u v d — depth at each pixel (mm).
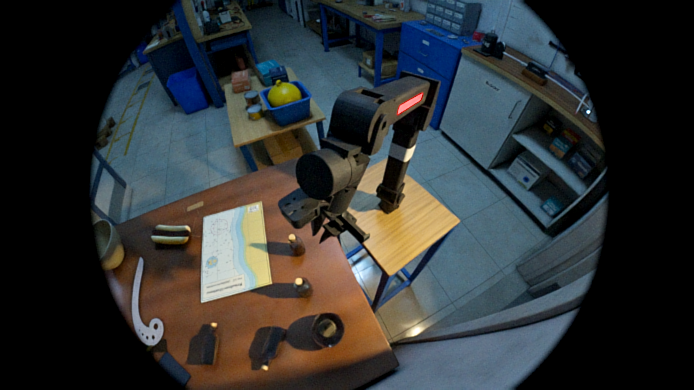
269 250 682
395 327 1302
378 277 1489
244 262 656
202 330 543
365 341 529
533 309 279
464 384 218
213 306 582
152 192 1999
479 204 1807
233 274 634
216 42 2373
